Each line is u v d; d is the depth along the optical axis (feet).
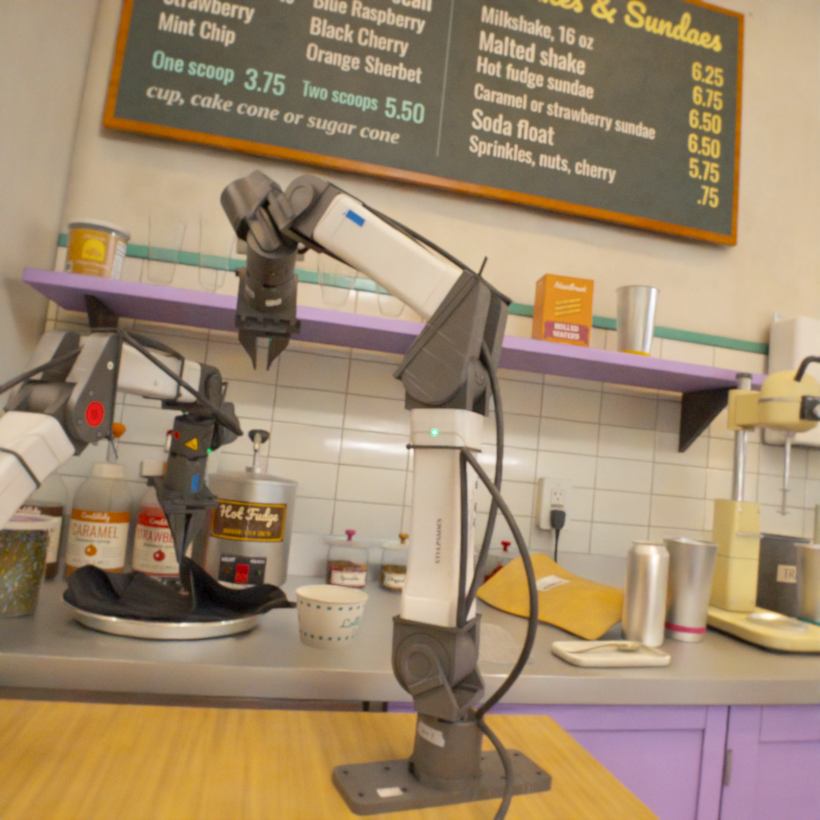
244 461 4.576
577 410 5.139
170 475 3.066
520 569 4.324
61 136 4.205
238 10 4.644
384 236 2.154
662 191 5.299
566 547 5.050
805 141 5.823
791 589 4.638
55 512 3.594
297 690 2.556
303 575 4.506
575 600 3.793
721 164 5.441
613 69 5.274
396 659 1.927
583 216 5.184
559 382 5.120
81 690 2.468
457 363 1.914
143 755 1.904
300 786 1.829
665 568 3.442
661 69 5.374
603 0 5.298
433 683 1.827
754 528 4.152
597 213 5.159
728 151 5.465
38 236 4.047
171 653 2.577
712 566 3.656
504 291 5.097
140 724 2.112
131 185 4.548
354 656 2.801
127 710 2.209
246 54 4.637
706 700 2.936
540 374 5.090
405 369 1.984
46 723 2.032
